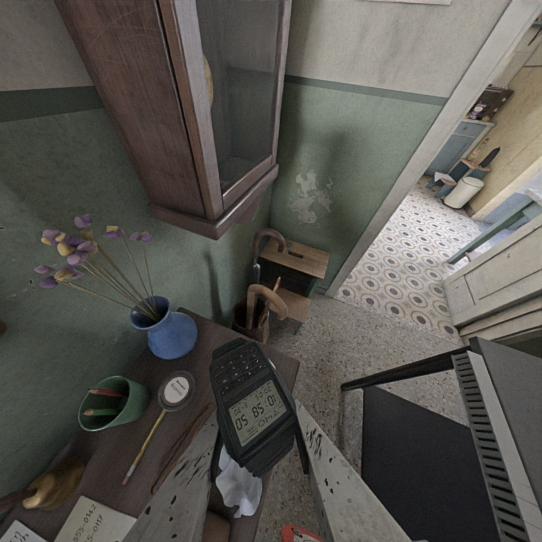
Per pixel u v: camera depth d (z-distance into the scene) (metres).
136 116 0.218
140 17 0.152
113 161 0.255
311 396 1.026
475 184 2.364
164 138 0.224
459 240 2.138
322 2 0.517
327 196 0.902
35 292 0.225
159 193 0.301
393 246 1.964
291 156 0.836
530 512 0.259
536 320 0.972
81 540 0.261
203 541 0.255
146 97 0.197
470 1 0.438
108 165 0.251
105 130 0.235
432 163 3.232
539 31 2.347
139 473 0.307
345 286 1.556
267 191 0.918
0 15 0.147
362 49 0.548
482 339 0.423
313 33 0.562
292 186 0.935
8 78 0.160
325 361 1.153
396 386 1.094
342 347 1.218
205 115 0.205
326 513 0.055
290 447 0.088
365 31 0.524
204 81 0.188
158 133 0.223
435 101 0.565
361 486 0.062
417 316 1.421
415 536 0.608
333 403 1.014
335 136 0.722
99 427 0.283
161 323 0.289
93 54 0.187
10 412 0.243
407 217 2.382
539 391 0.360
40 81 0.176
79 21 0.171
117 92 0.206
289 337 1.233
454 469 0.719
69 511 0.277
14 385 0.238
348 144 0.724
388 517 0.054
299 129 0.751
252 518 0.287
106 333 0.338
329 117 0.688
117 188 0.272
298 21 0.557
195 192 0.269
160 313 0.346
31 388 0.257
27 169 0.187
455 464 0.729
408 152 0.673
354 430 0.946
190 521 0.053
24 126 0.176
